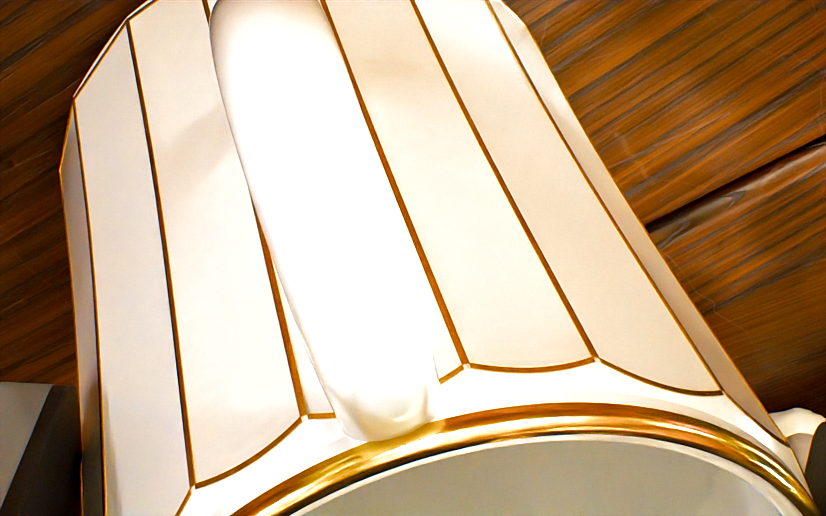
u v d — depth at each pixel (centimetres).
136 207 14.6
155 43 16.3
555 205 13.3
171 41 16.1
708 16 19.5
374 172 8.6
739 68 20.1
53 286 19.7
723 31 19.7
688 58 19.8
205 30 15.9
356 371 9.1
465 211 12.7
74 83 17.9
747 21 19.7
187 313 12.6
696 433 11.0
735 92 20.3
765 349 23.6
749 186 21.6
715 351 12.8
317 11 9.2
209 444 11.2
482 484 18.0
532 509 17.3
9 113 18.0
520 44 17.0
